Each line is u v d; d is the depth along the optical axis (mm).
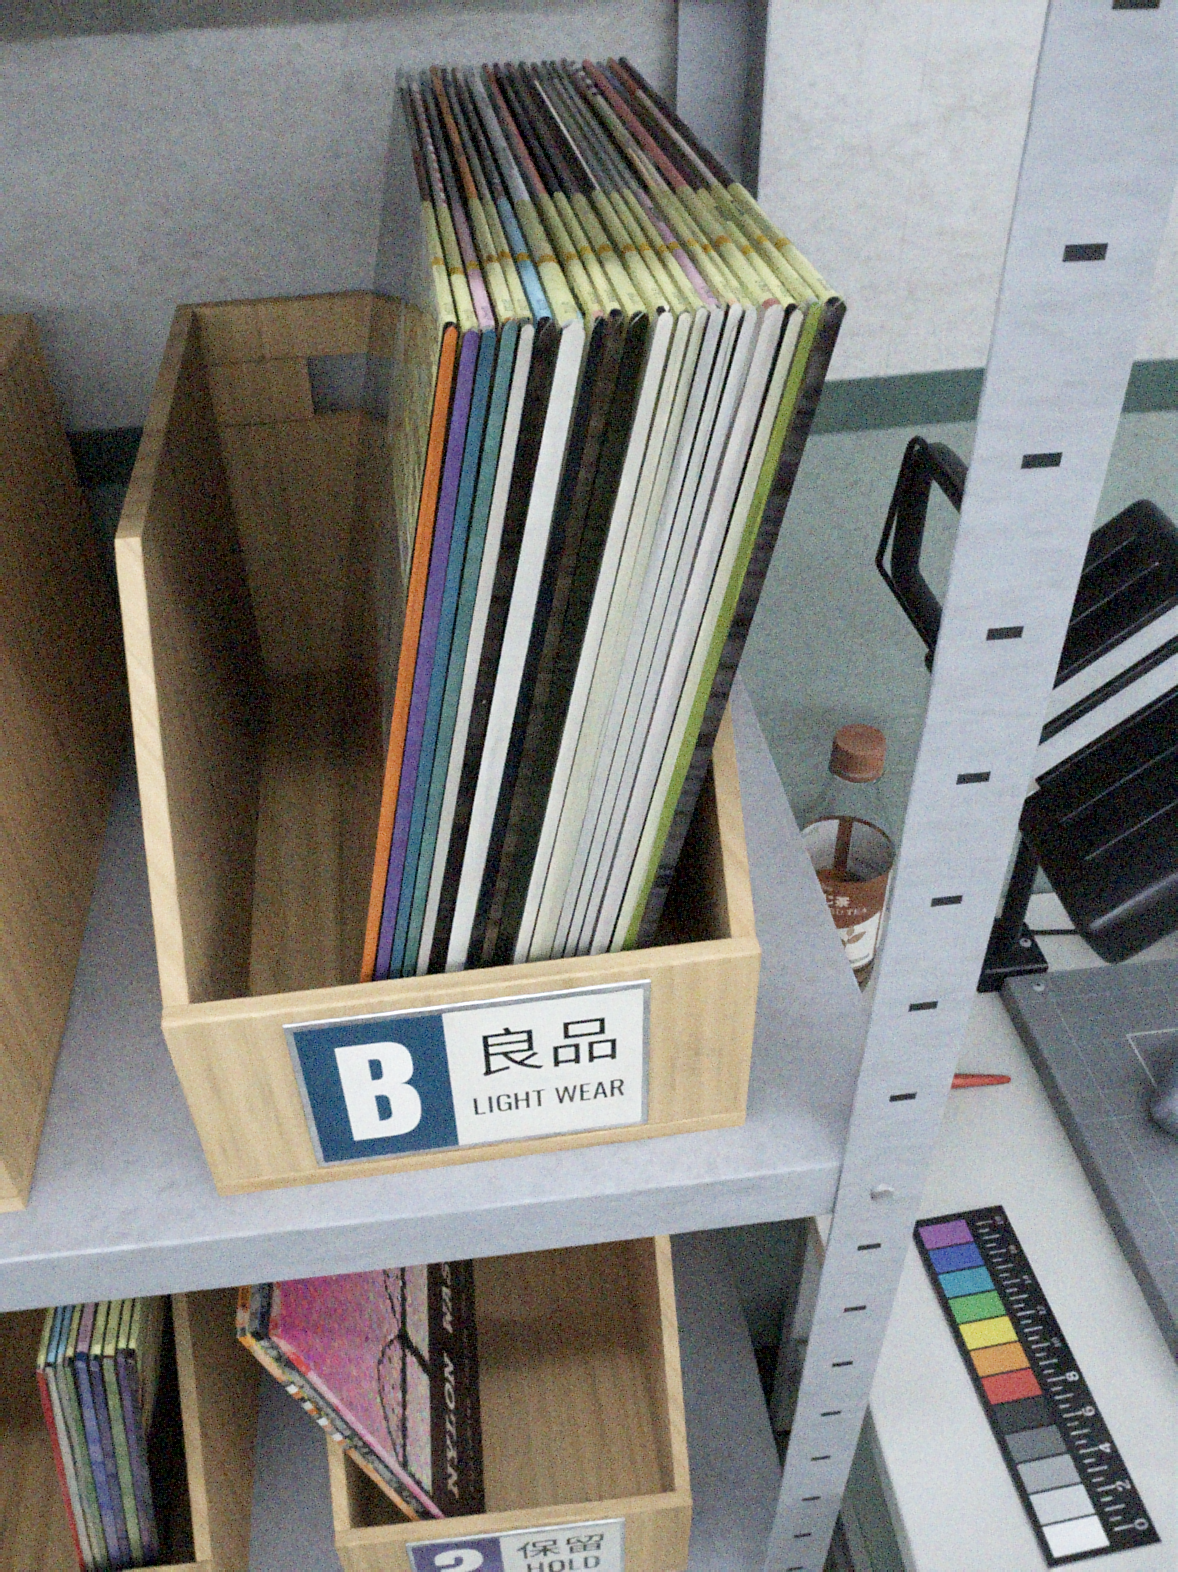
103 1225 490
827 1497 702
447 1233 501
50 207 630
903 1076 470
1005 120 661
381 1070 463
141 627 445
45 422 624
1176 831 426
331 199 645
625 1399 887
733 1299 951
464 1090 477
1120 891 428
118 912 618
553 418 338
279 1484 855
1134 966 927
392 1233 497
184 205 638
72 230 638
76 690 634
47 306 659
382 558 465
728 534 367
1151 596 488
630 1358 909
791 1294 1259
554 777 413
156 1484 707
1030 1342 734
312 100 616
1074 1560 645
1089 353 304
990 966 925
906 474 681
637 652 391
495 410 337
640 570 372
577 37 613
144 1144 517
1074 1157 830
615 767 417
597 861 442
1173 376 762
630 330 329
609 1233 515
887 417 757
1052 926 986
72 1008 573
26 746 551
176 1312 731
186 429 563
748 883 464
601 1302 942
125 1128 523
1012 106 657
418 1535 737
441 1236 502
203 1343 759
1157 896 421
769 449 354
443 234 382
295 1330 628
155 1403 689
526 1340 921
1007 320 296
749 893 464
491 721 396
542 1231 508
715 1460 863
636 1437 867
